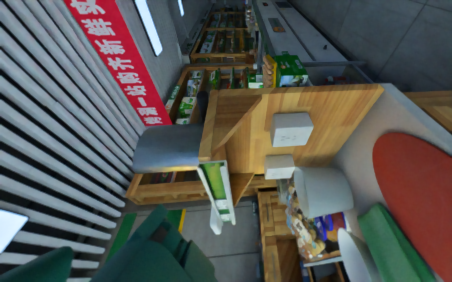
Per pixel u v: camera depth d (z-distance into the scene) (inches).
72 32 60.80
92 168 67.91
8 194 54.41
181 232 78.57
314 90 12.44
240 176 20.47
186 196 86.98
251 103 11.25
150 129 9.93
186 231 79.02
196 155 8.97
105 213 84.12
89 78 67.98
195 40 213.80
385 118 12.73
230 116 10.33
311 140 16.84
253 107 11.38
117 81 80.41
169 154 8.90
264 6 109.58
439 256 9.24
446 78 31.55
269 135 15.63
